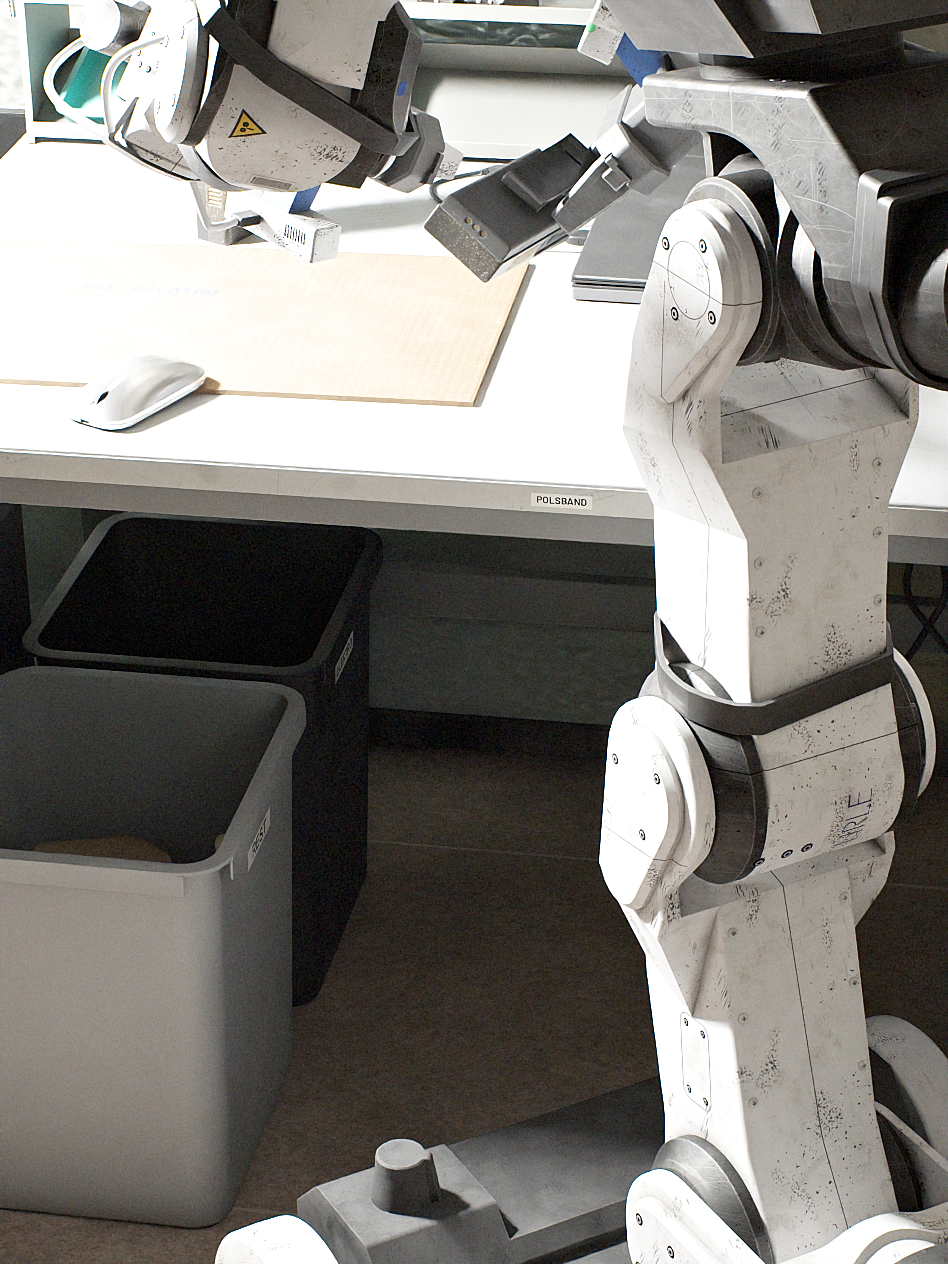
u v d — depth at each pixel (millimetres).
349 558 2993
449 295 2505
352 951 2998
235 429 2286
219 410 2317
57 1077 2571
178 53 1751
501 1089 2797
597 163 2271
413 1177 2292
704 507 1934
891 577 3197
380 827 3201
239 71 1738
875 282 1701
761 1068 2087
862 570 1962
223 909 2498
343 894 2997
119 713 2738
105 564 2985
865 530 1954
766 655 1947
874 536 1959
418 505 2284
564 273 2557
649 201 2604
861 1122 2131
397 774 3296
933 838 3169
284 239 2140
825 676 1974
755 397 1935
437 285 2525
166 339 2430
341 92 1757
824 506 1933
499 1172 2375
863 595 1969
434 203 2710
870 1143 2133
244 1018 2615
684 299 1837
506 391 2342
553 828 3195
